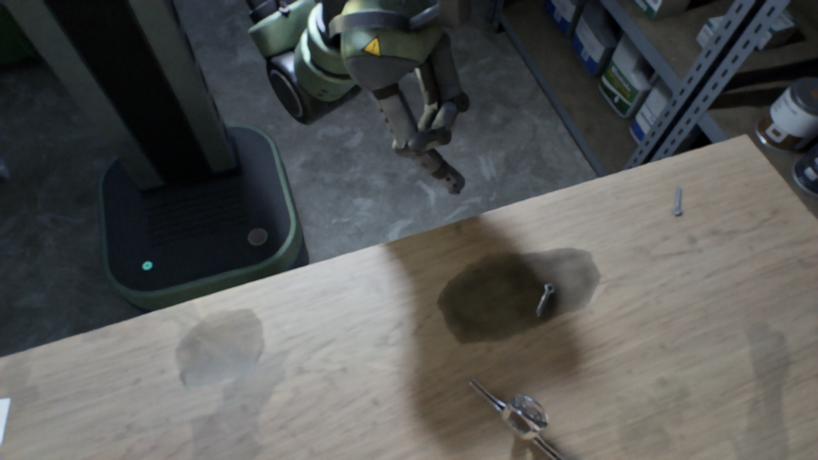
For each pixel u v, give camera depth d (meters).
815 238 0.583
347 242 1.607
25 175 1.691
